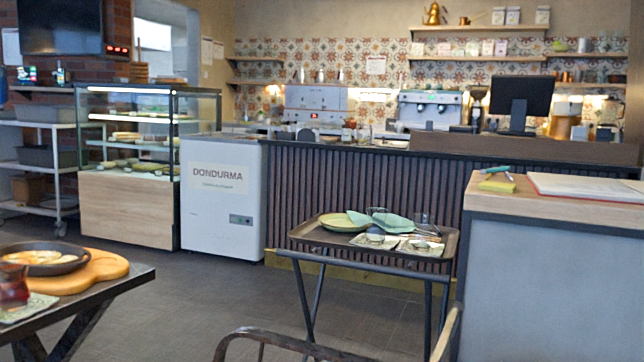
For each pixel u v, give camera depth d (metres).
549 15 4.495
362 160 2.985
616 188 1.073
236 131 5.119
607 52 4.371
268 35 5.538
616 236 0.944
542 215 0.975
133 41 4.139
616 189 1.059
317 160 3.092
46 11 4.048
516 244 1.013
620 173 2.504
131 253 3.502
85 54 3.968
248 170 3.214
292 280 3.112
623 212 0.923
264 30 5.546
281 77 5.554
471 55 4.621
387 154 2.941
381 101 5.158
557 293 0.998
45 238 3.767
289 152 3.175
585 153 2.451
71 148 4.113
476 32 4.742
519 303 1.029
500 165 2.717
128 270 1.164
